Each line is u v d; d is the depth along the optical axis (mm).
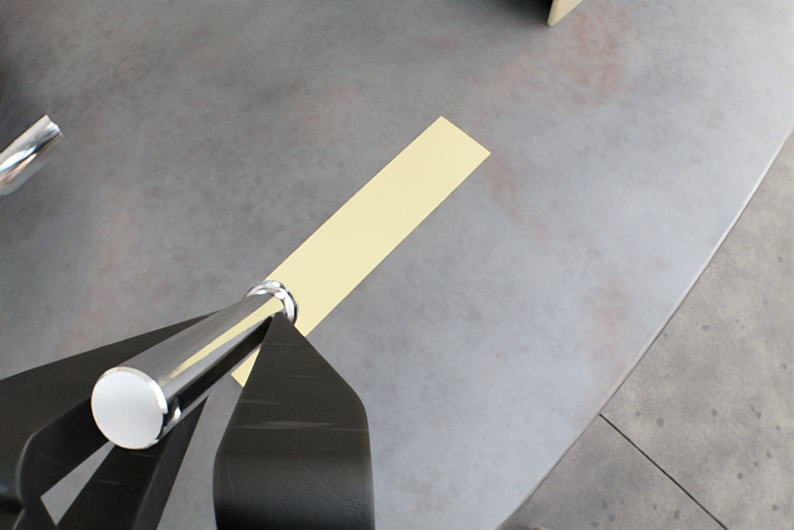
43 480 75
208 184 221
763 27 245
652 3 249
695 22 245
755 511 933
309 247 210
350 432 78
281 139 226
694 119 226
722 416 999
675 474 969
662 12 247
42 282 210
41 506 74
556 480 978
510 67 235
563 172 218
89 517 103
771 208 1141
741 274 1092
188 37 248
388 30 244
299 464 71
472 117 227
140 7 257
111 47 249
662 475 970
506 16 246
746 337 1048
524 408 189
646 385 1027
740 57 238
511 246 208
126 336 201
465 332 198
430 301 202
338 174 220
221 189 220
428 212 213
